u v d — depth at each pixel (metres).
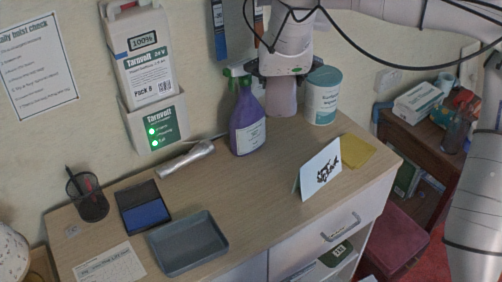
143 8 0.678
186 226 0.810
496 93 0.400
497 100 0.397
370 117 1.499
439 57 1.577
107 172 0.915
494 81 0.404
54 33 0.647
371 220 1.086
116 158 0.907
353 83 1.294
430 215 1.550
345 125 1.065
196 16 0.811
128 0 0.635
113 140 0.873
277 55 0.625
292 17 0.490
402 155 1.534
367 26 1.161
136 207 0.843
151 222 0.810
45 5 0.607
